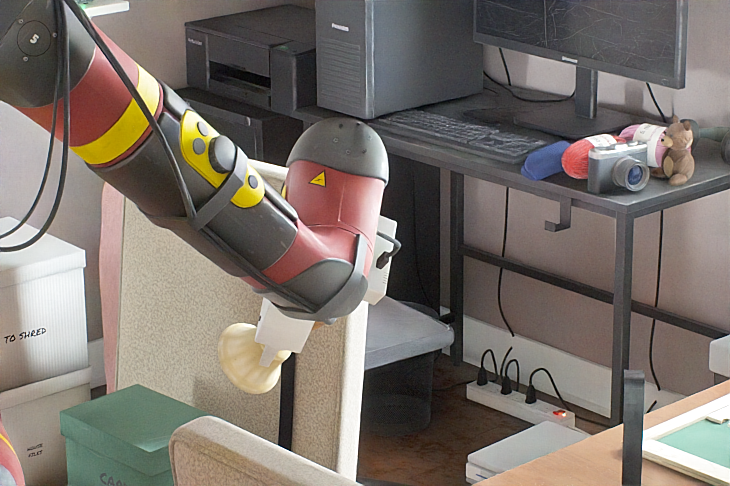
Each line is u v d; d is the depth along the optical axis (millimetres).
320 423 2700
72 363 4172
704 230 4268
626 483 2458
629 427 2434
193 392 2862
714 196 4226
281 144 4472
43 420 4161
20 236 4217
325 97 4358
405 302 4586
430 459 4365
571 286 4519
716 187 3881
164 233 2856
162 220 1627
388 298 4008
